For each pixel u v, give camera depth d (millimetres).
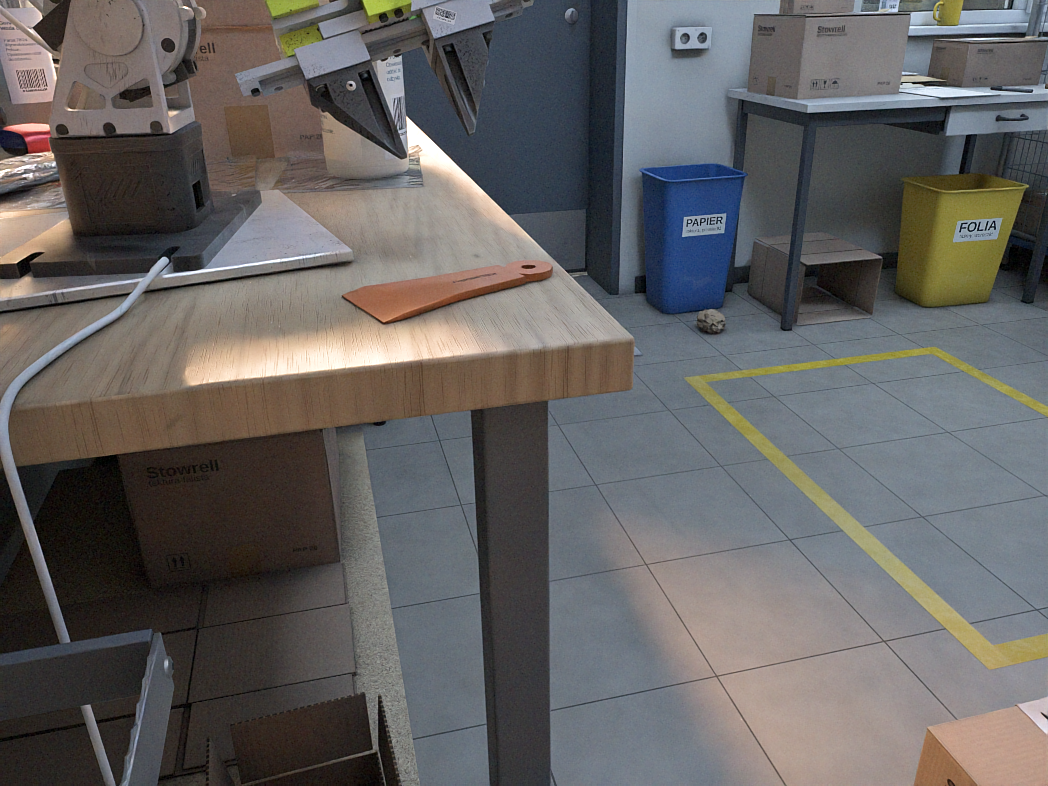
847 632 1550
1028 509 1908
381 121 533
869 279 3050
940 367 2641
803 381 2562
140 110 558
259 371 414
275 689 1124
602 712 1385
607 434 2271
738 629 1562
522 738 590
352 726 908
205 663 1170
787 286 2892
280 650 1191
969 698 1400
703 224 2983
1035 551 1764
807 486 2012
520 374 440
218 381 404
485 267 551
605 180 3229
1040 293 3273
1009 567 1717
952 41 3013
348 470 1664
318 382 414
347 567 1377
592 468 2107
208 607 1280
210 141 968
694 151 3176
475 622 1591
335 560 1387
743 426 2299
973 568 1716
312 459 1303
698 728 1352
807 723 1357
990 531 1833
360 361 423
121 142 560
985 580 1680
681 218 2948
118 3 529
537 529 520
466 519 1909
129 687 372
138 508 1276
